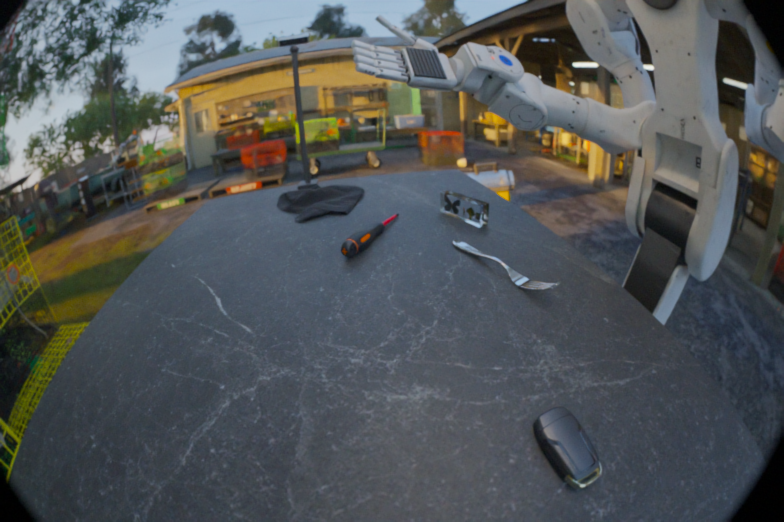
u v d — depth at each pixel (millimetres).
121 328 326
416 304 365
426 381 260
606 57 405
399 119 6321
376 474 180
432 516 145
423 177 909
